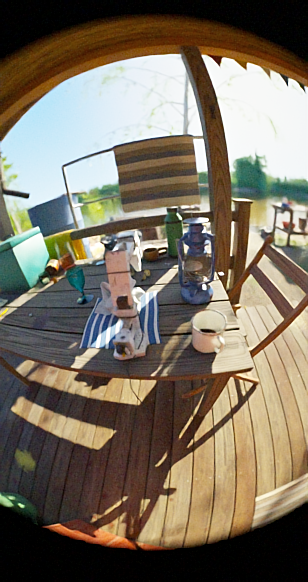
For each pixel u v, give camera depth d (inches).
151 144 34.41
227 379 16.02
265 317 51.17
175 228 31.01
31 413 29.24
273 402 25.99
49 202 47.86
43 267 38.21
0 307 27.92
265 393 29.02
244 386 33.16
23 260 31.06
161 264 33.47
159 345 16.77
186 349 15.77
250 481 10.19
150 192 42.53
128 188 42.16
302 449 10.68
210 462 18.15
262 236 123.43
